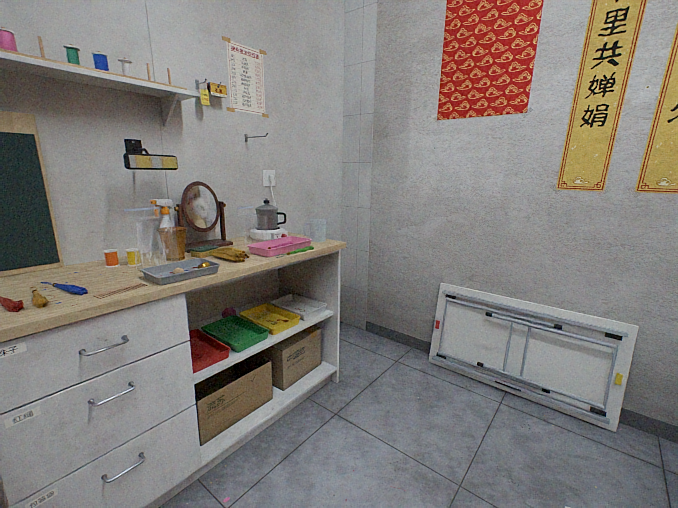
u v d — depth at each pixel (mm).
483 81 1715
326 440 1478
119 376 957
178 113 1436
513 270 1788
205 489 1250
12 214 1074
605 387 1572
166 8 1341
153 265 1231
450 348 2005
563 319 1639
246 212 1784
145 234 1409
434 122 1905
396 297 2271
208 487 1258
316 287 1838
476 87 1740
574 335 1606
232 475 1306
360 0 2050
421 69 1897
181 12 1386
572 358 1645
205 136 1544
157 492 1109
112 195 1295
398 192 2121
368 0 2019
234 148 1669
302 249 1466
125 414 988
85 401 902
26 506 841
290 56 1850
